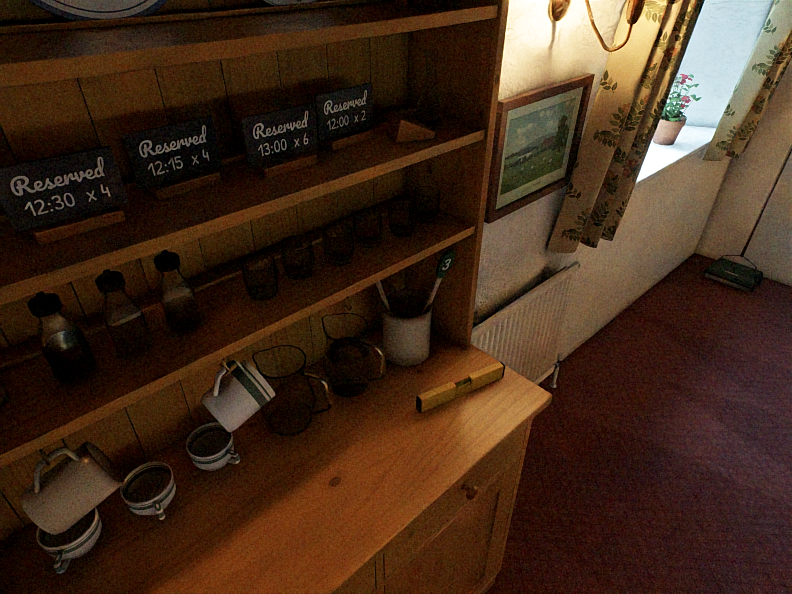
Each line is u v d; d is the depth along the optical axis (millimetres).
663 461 2143
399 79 1102
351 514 964
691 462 2141
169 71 790
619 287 2764
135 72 761
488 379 1230
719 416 2342
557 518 1934
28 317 803
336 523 950
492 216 1563
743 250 3129
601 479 2071
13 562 901
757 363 2628
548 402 1212
